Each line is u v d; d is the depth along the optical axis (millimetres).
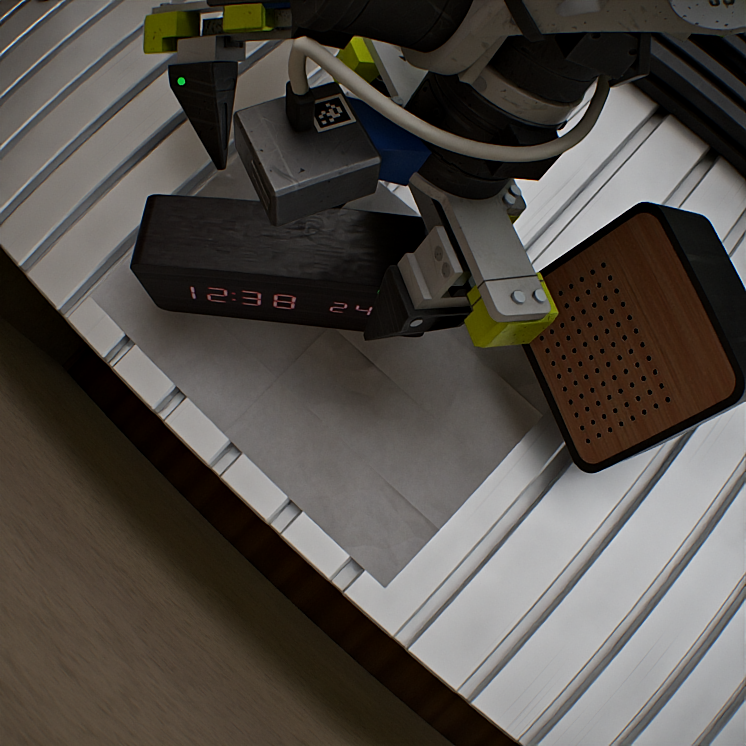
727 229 459
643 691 391
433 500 415
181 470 1178
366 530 411
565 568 409
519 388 431
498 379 432
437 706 1101
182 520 903
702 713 388
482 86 266
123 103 483
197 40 364
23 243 448
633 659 396
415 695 1104
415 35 234
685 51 447
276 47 484
